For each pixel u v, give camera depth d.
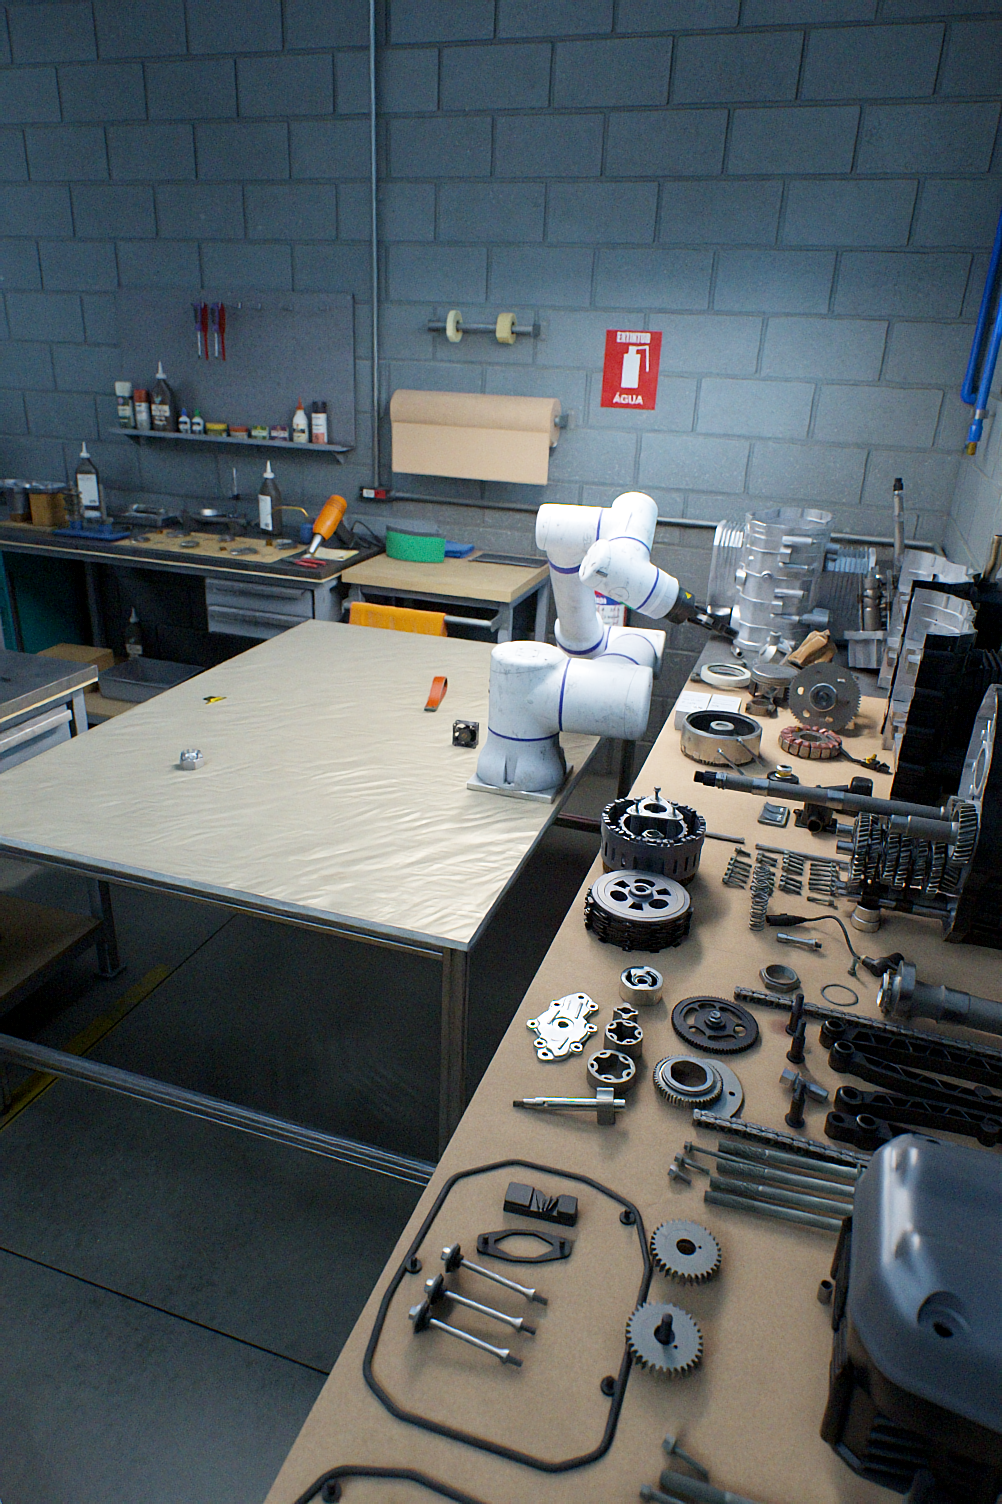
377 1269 1.906
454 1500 0.619
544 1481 0.632
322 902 1.694
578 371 3.561
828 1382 0.699
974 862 1.120
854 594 2.367
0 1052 2.145
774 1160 0.879
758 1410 0.679
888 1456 0.623
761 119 3.101
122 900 3.082
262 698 2.607
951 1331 0.579
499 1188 0.847
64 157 3.911
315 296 3.759
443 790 2.125
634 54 3.150
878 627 2.188
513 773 2.102
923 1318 0.583
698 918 1.256
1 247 4.149
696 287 3.335
